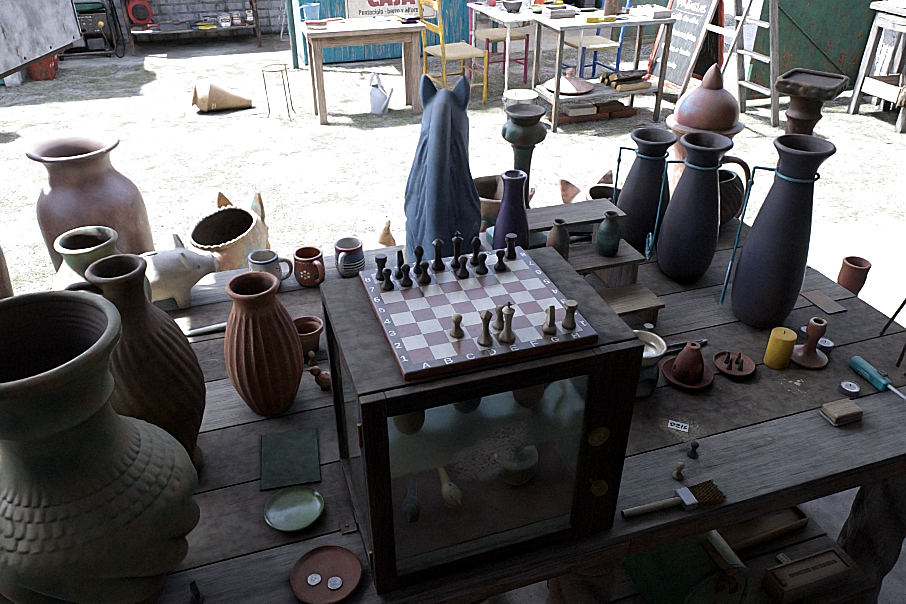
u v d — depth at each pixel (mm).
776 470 1374
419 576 1145
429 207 1755
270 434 1446
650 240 2011
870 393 1571
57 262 3040
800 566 1694
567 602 1466
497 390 991
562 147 5193
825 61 6037
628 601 1674
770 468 1378
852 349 1709
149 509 971
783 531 1825
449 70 6970
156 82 6610
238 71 6931
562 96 5382
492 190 2466
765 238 1661
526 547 1197
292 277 1986
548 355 1014
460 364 976
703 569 1500
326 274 2001
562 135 5423
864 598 1878
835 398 1556
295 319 1683
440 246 1167
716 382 1601
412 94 5745
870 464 1392
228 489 1328
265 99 6174
